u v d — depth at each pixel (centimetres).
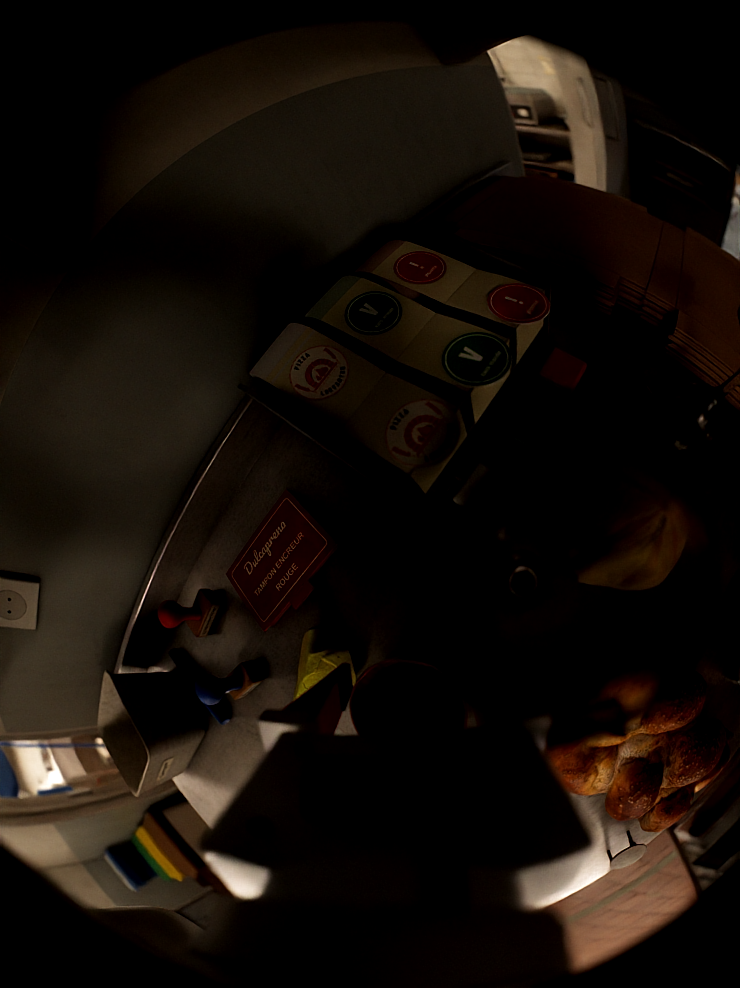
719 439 17.0
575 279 22.4
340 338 23.5
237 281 22.4
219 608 34.3
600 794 15.2
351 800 6.1
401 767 7.0
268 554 31.1
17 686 18.1
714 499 16.9
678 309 16.3
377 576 28.0
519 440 22.1
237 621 33.1
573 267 21.5
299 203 19.9
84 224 8.0
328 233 24.7
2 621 15.4
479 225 27.0
